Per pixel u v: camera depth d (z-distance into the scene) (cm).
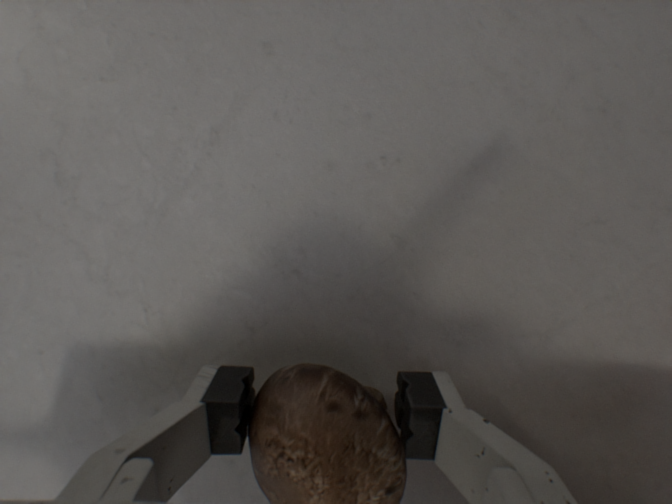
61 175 11.4
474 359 11.1
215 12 11.6
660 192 11.3
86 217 11.4
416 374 9.6
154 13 11.6
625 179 11.3
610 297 11.2
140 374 11.1
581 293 11.2
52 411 11.1
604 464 10.9
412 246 11.3
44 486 11.0
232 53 11.5
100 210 11.4
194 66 11.5
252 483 11.0
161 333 11.2
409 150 11.4
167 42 11.6
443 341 11.1
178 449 7.7
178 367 11.1
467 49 11.5
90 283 11.3
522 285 11.2
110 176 11.4
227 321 11.2
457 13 11.6
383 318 11.2
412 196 11.3
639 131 11.4
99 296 11.3
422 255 11.2
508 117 11.4
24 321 11.2
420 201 11.3
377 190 11.3
